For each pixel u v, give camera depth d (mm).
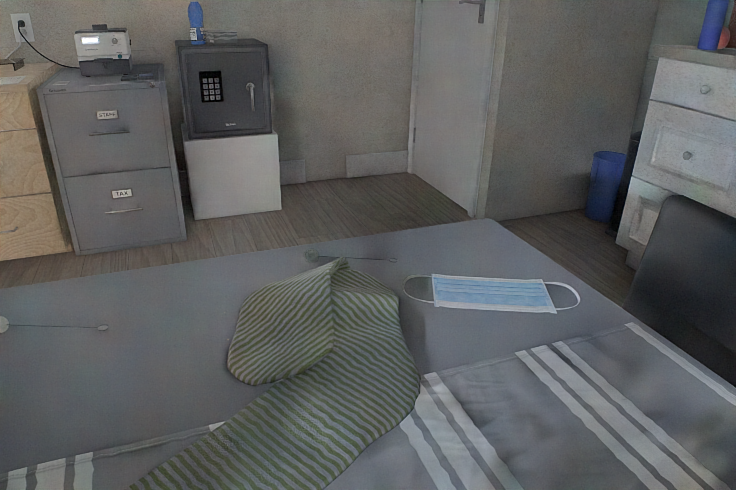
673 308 583
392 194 2919
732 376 514
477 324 503
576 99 2469
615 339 482
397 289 560
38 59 2325
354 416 372
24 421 372
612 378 432
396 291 556
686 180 1776
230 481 326
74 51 2367
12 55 2278
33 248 2052
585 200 2777
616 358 457
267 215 2609
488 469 346
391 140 3177
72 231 2120
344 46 2829
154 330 481
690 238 564
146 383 415
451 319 510
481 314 519
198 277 573
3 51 2258
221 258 615
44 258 2141
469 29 2436
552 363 449
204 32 2269
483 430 378
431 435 373
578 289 567
